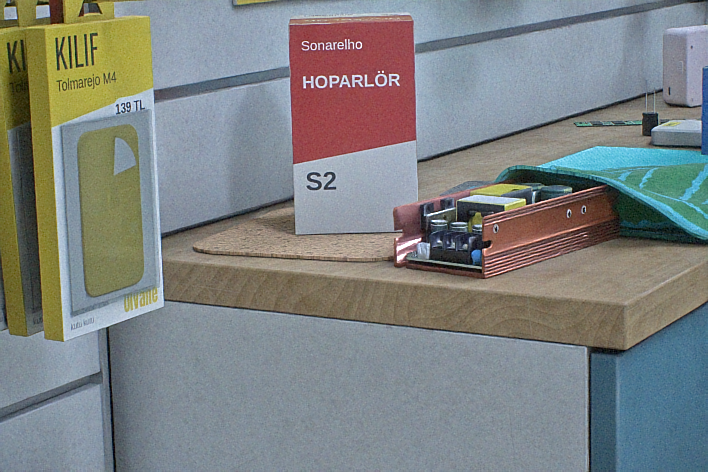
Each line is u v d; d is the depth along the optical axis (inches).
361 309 43.72
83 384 47.19
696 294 44.07
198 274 46.05
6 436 44.17
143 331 47.30
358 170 48.37
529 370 41.66
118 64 39.15
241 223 50.79
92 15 38.68
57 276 37.96
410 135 48.20
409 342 43.19
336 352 44.31
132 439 48.14
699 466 45.89
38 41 37.11
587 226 46.38
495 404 42.28
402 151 48.28
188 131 49.84
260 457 46.07
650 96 79.82
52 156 37.47
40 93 37.32
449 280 43.02
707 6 85.44
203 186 50.65
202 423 46.84
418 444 43.57
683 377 44.39
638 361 41.66
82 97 38.16
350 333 44.00
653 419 42.78
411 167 48.36
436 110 62.44
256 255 46.50
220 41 50.86
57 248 37.83
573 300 40.79
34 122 37.54
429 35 61.61
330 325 44.26
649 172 50.47
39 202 37.86
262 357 45.48
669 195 49.62
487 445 42.59
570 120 72.30
